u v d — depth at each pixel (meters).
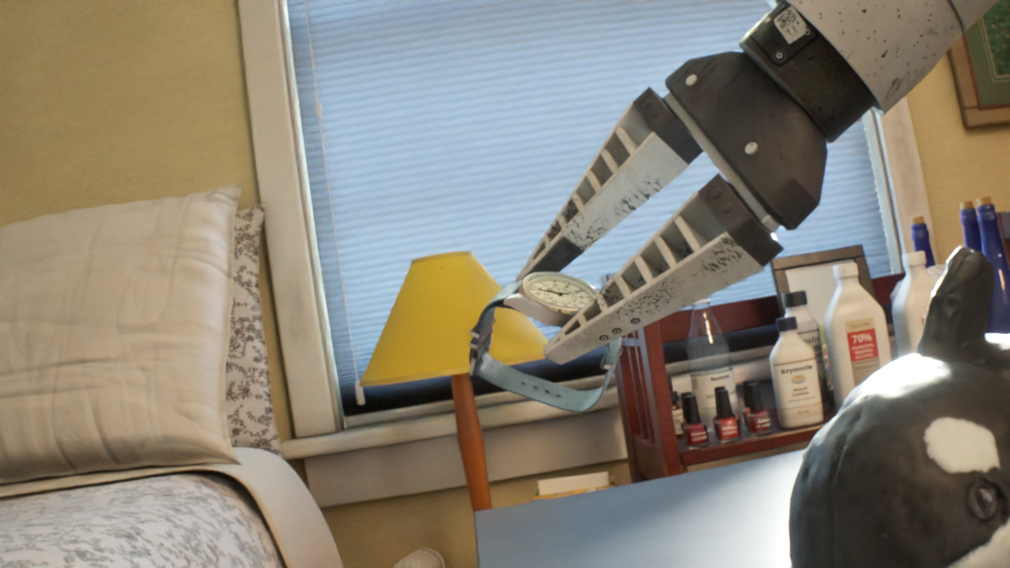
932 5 0.340
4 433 1.037
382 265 1.475
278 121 1.438
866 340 1.124
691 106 0.409
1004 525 0.326
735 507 0.583
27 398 1.046
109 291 1.115
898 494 0.326
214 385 1.117
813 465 0.365
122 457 1.063
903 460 0.332
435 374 1.141
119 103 1.445
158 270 1.150
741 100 0.386
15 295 1.115
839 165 1.516
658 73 1.511
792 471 0.661
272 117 1.438
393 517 1.434
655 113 0.428
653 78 1.508
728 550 0.485
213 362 1.129
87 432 1.042
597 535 0.576
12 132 1.434
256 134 1.435
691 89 0.415
